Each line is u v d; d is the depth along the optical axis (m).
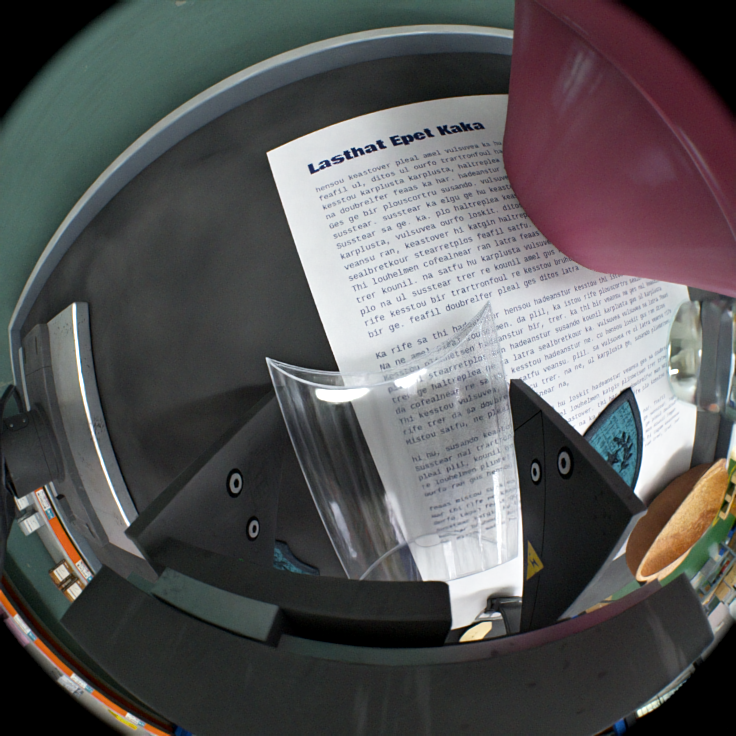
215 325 0.114
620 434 0.103
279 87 0.095
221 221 0.108
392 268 0.105
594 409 0.104
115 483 0.127
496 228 0.099
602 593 0.120
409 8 0.060
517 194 0.091
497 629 0.129
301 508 0.123
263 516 0.079
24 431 0.086
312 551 0.127
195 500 0.050
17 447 0.074
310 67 0.087
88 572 0.359
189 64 0.065
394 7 0.060
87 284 0.120
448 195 0.098
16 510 0.057
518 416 0.089
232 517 0.063
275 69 0.081
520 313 0.103
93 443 0.118
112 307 0.119
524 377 0.106
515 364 0.105
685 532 0.092
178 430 0.124
